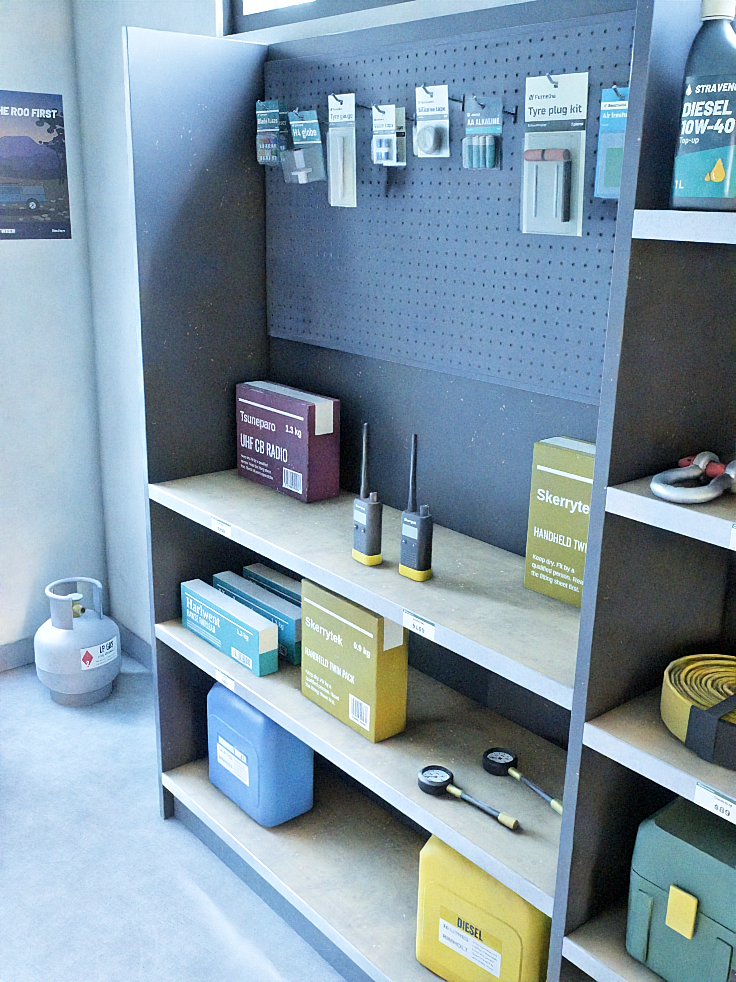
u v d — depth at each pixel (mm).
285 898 2157
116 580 3396
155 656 2383
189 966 2048
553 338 1684
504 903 1691
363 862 2162
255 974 2031
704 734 1258
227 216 2216
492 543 1912
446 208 1823
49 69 2912
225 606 2192
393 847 2214
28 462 3162
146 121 2041
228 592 2325
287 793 2259
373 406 2117
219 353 2289
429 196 1851
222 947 2101
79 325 3162
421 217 1877
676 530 1184
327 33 2066
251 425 2252
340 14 2090
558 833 1616
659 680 1460
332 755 1856
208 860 2371
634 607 1365
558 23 1565
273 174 2213
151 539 2292
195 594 2266
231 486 2249
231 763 2315
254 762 2229
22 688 3158
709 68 1069
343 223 2056
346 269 2106
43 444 3180
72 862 2354
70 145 3006
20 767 2731
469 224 1786
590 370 1636
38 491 3208
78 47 2927
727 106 1058
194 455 2312
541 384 1722
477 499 1923
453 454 1953
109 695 3127
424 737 1891
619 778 1453
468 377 1856
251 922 2174
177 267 2167
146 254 2112
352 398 2168
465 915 1755
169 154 2091
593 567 1292
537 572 1680
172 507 2179
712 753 1253
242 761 2271
